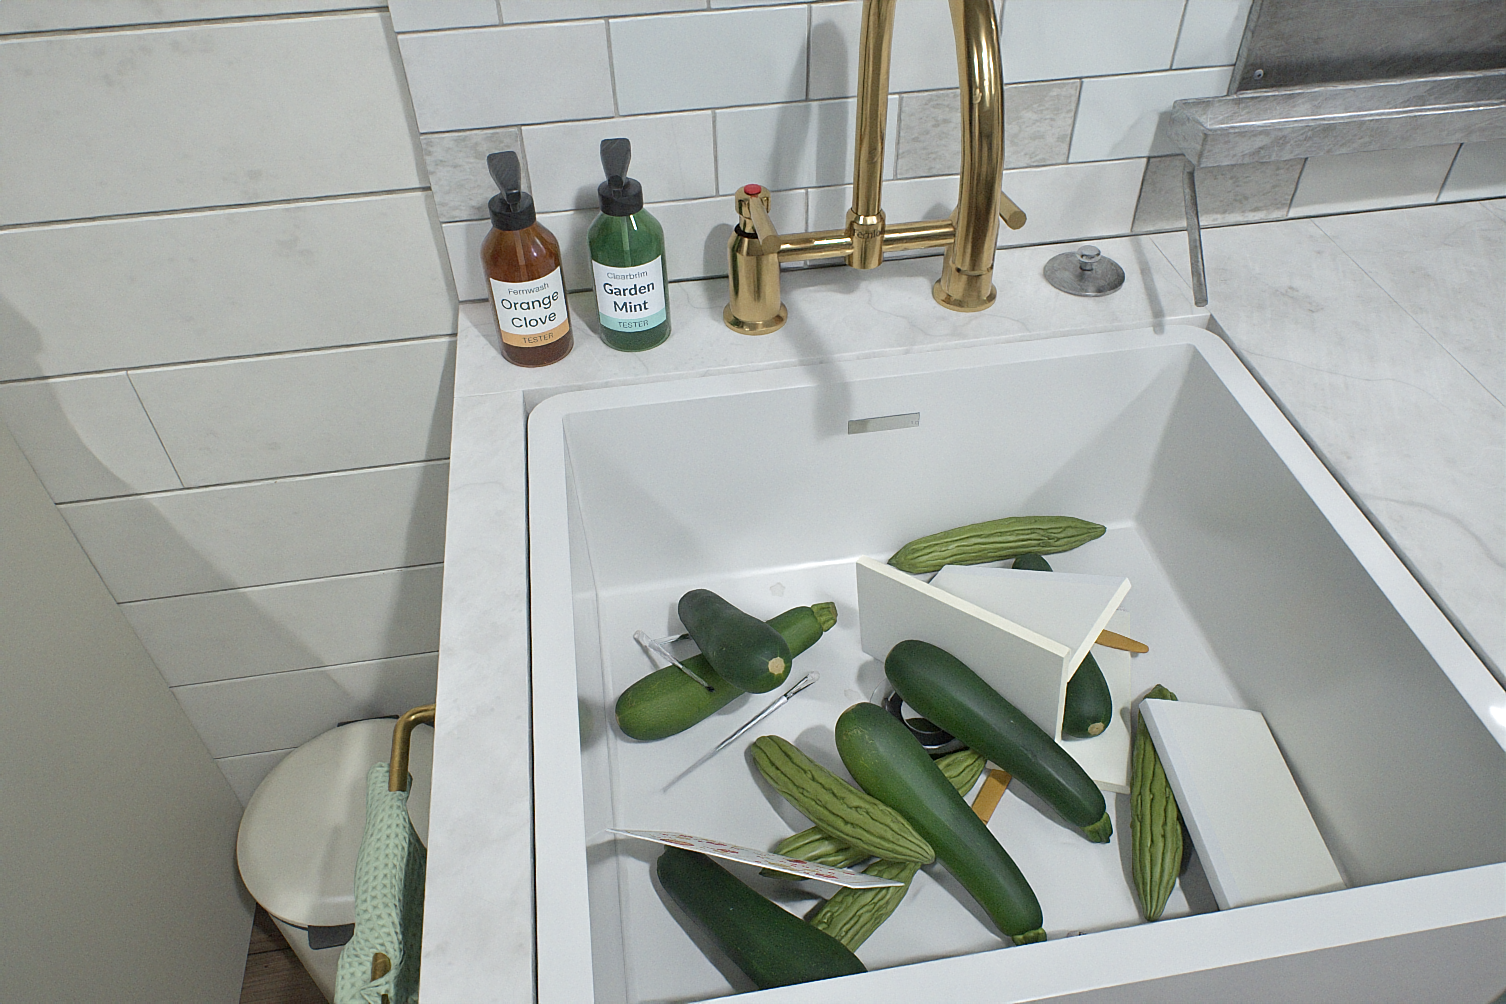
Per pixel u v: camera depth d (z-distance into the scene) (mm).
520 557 731
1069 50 881
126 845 1101
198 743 1299
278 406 1017
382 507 1118
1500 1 899
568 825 594
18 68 790
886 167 925
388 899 654
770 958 665
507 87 829
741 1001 526
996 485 976
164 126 833
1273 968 549
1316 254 987
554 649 681
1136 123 935
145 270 907
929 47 861
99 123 824
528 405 873
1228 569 887
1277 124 874
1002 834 806
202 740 1315
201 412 1008
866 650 923
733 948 689
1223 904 724
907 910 766
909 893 774
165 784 1202
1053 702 803
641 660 926
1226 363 881
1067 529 984
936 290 942
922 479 957
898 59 864
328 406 1026
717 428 883
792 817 819
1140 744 826
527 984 528
